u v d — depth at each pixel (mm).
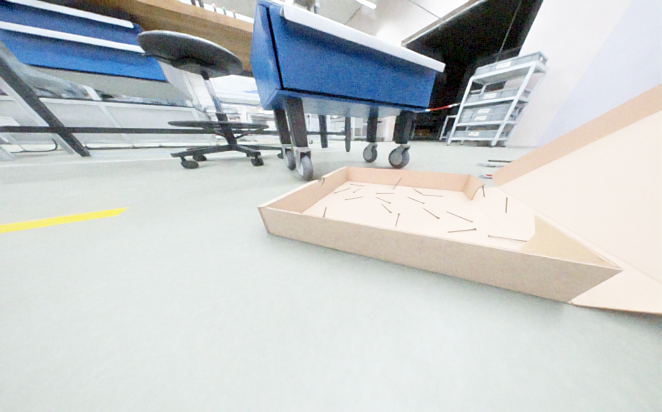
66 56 679
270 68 342
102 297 151
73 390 96
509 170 381
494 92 2076
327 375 102
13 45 618
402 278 171
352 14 4163
